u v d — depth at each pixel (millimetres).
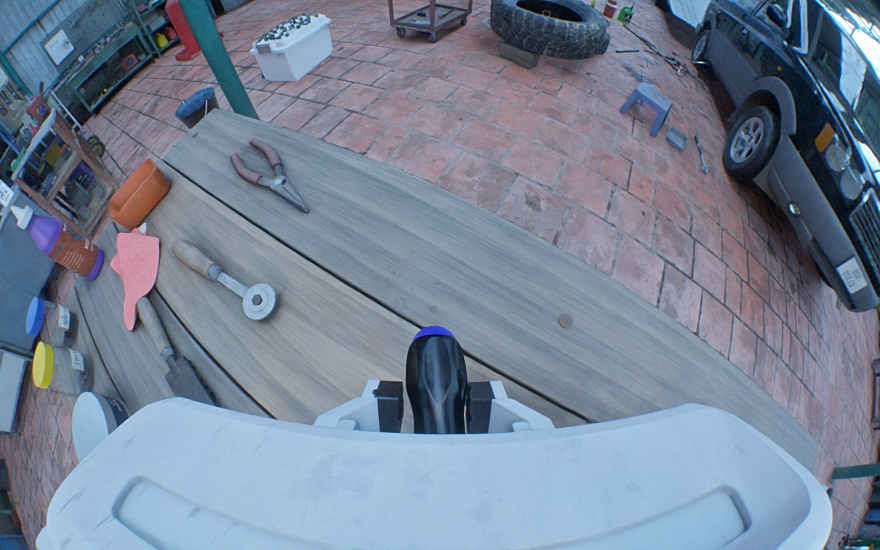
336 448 66
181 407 72
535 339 264
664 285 1053
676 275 1069
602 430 68
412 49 1779
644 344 256
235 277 296
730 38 1147
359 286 288
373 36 1915
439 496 52
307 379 255
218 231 320
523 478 55
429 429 105
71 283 1151
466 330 269
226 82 1062
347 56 1781
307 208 316
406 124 1416
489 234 306
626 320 266
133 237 297
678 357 247
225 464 54
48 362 167
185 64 2230
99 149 1617
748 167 1058
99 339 266
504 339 265
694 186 1282
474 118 1429
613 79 1696
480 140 1360
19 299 740
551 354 258
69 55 1312
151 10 2115
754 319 957
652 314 267
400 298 282
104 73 2130
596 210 1197
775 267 1067
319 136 1411
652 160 1346
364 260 298
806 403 699
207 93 1429
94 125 2122
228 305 283
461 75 1611
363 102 1511
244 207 332
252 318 263
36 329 186
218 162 370
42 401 815
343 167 348
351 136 1395
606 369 249
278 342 268
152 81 2236
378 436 73
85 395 190
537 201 1215
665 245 1128
